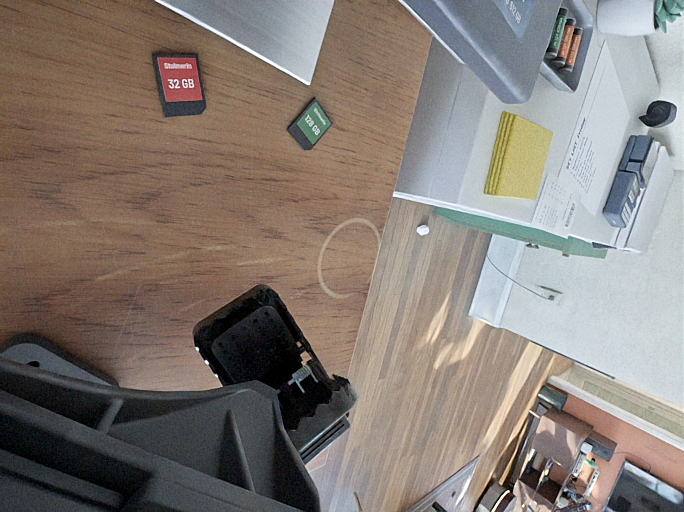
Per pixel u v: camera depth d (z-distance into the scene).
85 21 0.158
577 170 0.568
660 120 0.706
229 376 0.192
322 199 0.278
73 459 0.069
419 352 1.962
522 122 0.371
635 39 0.593
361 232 0.317
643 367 1.598
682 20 0.579
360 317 0.350
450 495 3.028
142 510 0.068
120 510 0.075
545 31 0.160
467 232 1.938
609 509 3.633
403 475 2.289
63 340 0.189
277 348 0.186
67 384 0.078
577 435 3.594
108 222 0.188
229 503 0.078
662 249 1.571
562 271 1.872
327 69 0.249
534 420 4.298
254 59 0.214
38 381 0.074
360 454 1.861
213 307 0.243
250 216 0.242
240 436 0.122
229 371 0.175
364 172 0.299
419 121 0.401
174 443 0.102
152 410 0.101
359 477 1.924
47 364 0.177
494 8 0.130
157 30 0.178
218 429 0.118
